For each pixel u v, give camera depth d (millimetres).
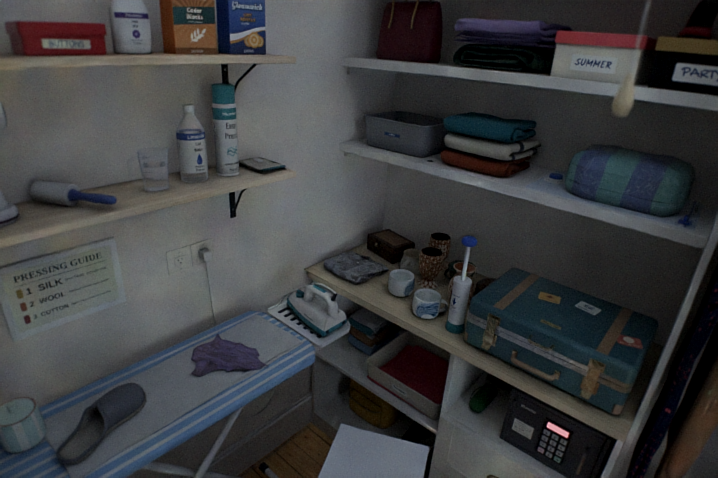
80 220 965
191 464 1754
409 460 1434
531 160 1654
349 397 2232
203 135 1216
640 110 1372
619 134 1431
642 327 1305
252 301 1736
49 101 1031
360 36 1728
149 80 1192
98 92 1106
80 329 1256
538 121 1597
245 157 1506
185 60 1030
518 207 1739
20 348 1146
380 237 2051
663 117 1335
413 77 1896
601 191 1236
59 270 1156
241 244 1609
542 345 1286
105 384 1246
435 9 1487
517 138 1431
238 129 1451
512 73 1280
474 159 1482
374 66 1601
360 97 1836
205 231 1477
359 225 2101
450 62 1763
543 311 1364
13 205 942
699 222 1165
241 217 1571
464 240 1406
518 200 1731
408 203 2101
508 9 1557
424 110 1905
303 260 1884
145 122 1219
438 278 1882
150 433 1099
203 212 1449
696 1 1200
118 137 1177
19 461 996
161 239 1366
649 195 1162
